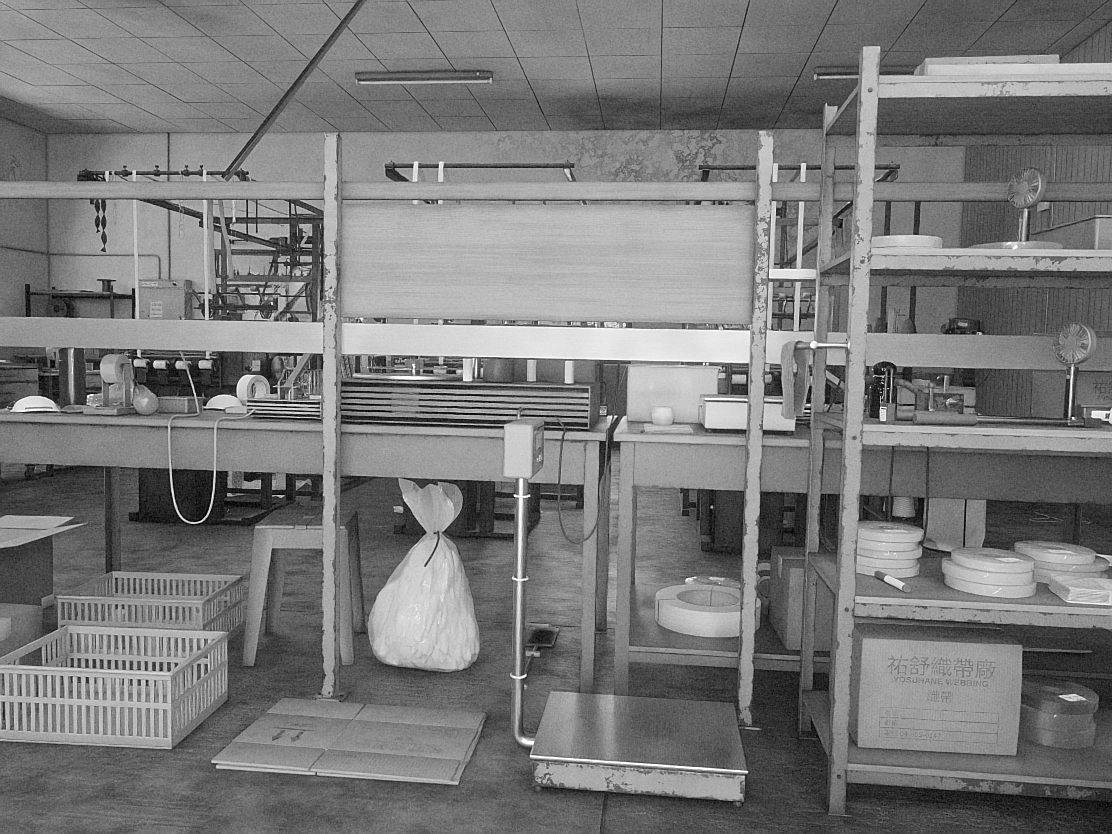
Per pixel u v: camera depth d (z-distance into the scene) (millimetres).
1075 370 2058
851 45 6937
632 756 2050
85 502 5721
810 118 9038
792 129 9475
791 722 2484
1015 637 2675
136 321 2606
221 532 4881
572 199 2441
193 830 1859
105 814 1915
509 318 2470
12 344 2655
